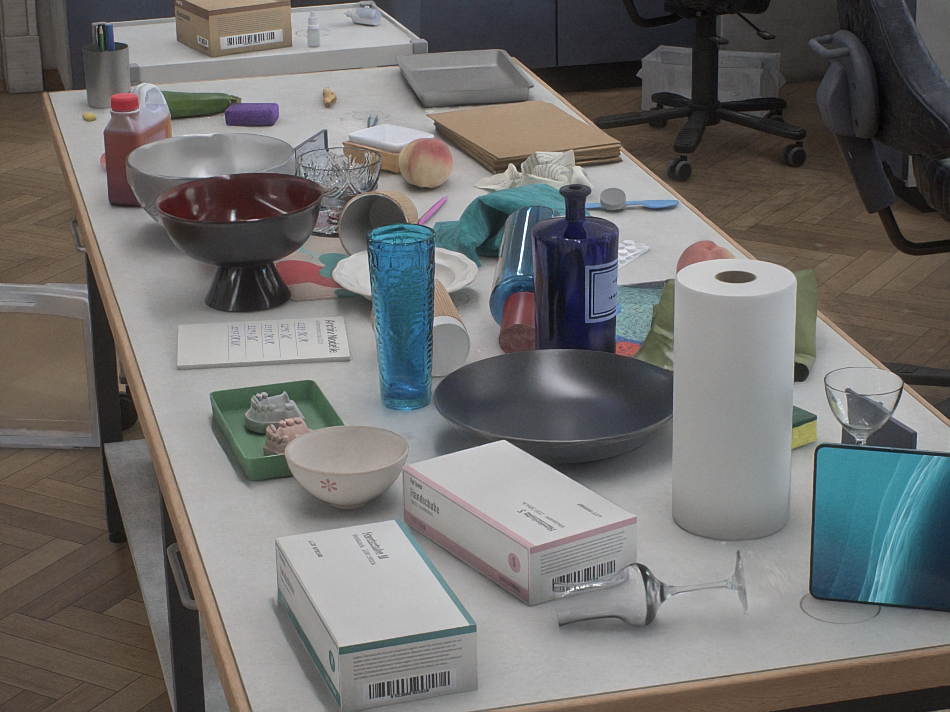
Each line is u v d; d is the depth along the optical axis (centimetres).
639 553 228.8
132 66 425.3
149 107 346.4
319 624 203.9
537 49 744.0
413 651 199.9
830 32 762.0
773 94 730.2
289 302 302.1
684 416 229.4
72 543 436.3
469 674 202.5
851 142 446.2
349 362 280.8
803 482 244.4
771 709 206.0
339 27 458.4
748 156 681.1
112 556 430.6
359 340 288.0
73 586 419.0
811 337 279.3
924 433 256.4
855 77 434.2
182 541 235.4
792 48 760.5
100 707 376.7
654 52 740.2
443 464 234.8
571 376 266.5
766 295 222.5
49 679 386.0
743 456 227.7
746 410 226.1
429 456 252.8
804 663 206.7
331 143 376.2
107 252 323.7
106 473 430.7
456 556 228.5
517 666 207.2
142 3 707.6
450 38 735.6
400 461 237.0
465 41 737.2
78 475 466.7
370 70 423.6
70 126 389.4
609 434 255.6
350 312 298.0
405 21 564.8
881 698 215.6
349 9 474.4
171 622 319.3
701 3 651.5
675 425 231.7
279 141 333.4
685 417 229.3
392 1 541.8
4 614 408.9
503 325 279.2
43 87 771.6
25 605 412.1
